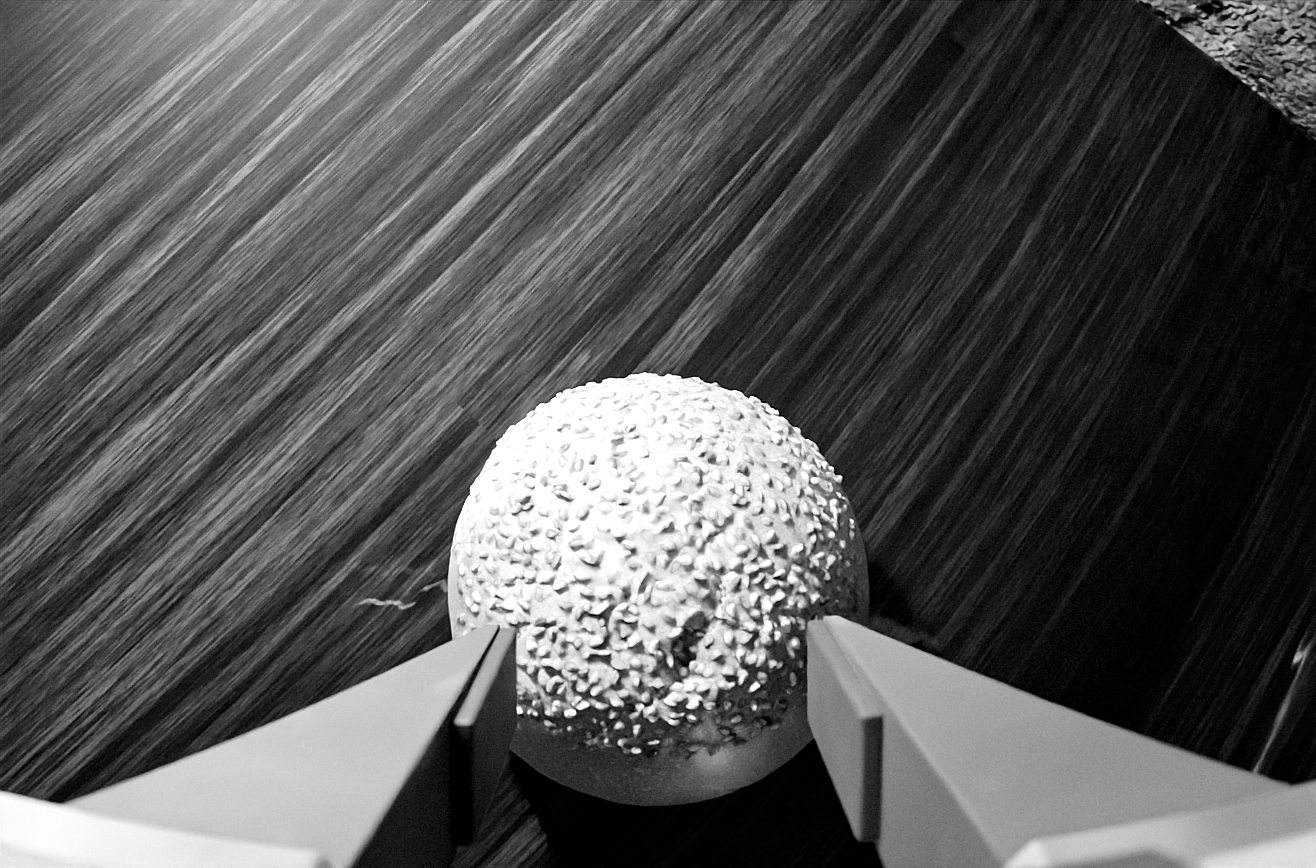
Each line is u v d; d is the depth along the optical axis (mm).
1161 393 180
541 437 163
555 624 141
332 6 232
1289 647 152
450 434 188
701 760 135
